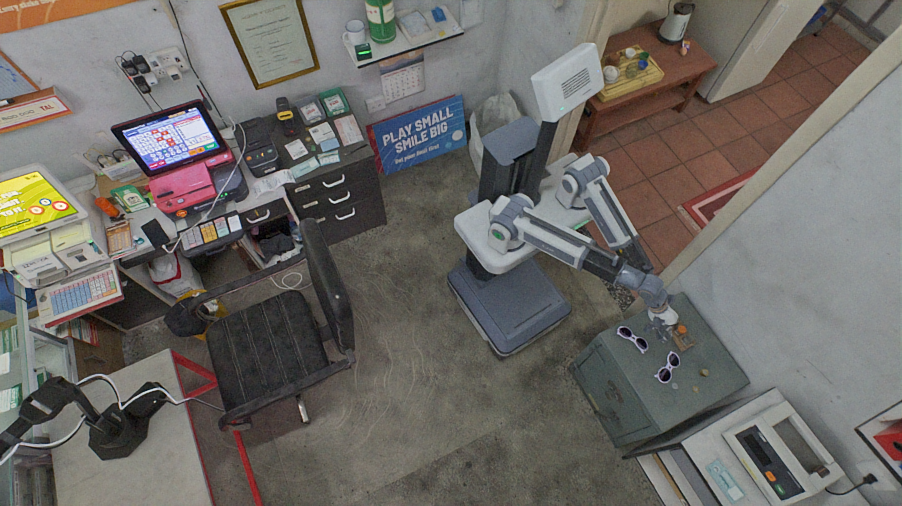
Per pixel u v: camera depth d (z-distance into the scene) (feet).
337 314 5.936
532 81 4.470
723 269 6.552
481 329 8.896
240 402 7.222
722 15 10.718
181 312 8.386
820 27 12.964
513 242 5.994
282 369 7.465
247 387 7.317
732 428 6.027
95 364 7.926
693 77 10.900
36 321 7.414
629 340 7.120
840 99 4.339
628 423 7.443
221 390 7.365
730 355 7.105
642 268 6.061
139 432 6.154
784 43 11.072
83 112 7.167
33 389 6.376
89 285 7.220
